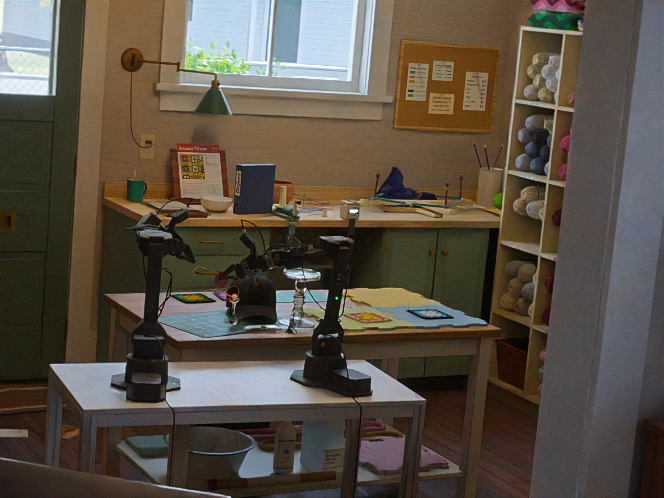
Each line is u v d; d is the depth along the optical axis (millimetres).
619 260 2883
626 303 2913
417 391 7108
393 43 7281
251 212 6537
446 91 7470
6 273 6546
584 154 2942
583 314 2947
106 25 6539
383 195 7147
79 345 6765
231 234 6395
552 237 6749
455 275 7003
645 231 2901
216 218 6326
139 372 4162
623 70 2833
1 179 6453
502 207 7005
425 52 7366
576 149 2964
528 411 6875
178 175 6704
